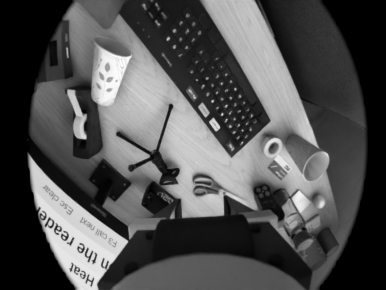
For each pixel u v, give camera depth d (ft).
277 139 1.382
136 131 1.352
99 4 0.933
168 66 1.093
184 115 1.316
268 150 1.461
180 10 0.966
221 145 1.452
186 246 0.191
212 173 1.580
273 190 1.724
